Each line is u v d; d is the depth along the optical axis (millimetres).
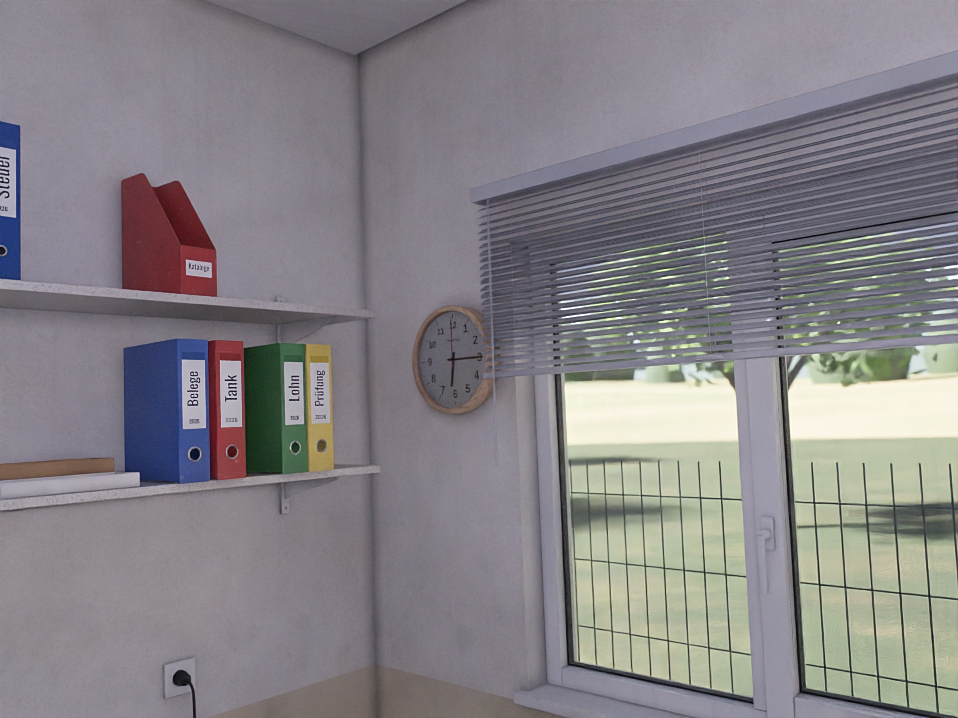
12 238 1642
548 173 2049
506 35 2278
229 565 2237
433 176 2456
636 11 2004
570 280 2026
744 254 1726
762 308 1701
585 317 1999
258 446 2104
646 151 1866
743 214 1741
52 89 1988
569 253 2213
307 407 2106
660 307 1867
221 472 1913
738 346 1739
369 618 2570
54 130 1985
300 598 2393
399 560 2515
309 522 2434
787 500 1821
